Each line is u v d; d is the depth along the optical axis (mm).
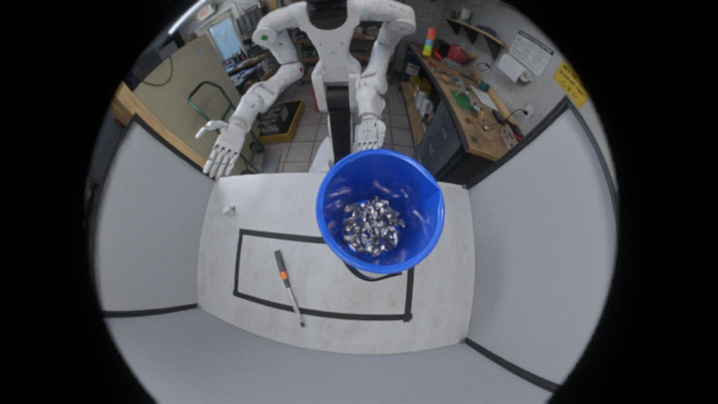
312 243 547
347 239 493
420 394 205
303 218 571
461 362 294
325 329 468
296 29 1086
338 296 500
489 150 560
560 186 140
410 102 1598
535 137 191
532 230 247
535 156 213
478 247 503
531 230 251
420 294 493
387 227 511
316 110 1804
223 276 513
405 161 329
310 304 493
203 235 560
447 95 672
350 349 446
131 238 160
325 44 303
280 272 496
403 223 476
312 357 394
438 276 506
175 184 382
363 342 453
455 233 544
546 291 156
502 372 154
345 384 273
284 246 546
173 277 359
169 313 270
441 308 474
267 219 573
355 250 532
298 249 543
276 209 583
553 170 156
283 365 316
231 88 945
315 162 1138
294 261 532
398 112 1772
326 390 241
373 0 129
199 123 756
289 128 1564
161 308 242
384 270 266
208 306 473
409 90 1684
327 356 413
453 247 531
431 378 261
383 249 504
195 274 501
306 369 322
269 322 471
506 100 582
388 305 487
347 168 347
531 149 222
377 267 271
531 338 141
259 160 1615
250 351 333
